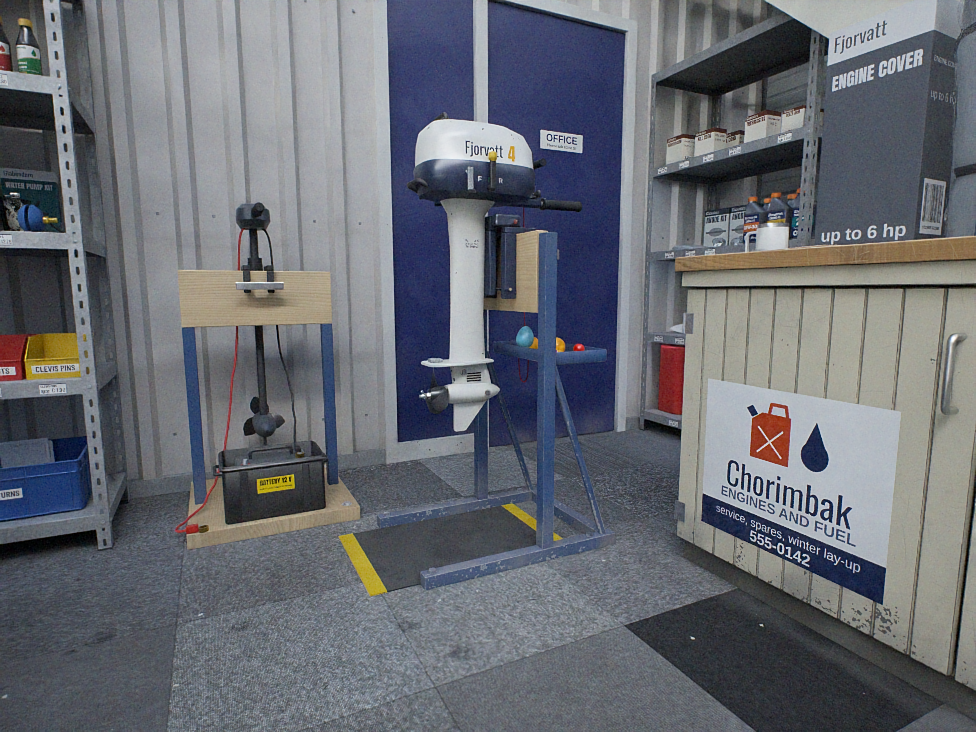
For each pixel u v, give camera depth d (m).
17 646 1.338
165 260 2.271
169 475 2.358
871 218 1.536
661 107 3.256
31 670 1.253
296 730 1.080
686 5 3.206
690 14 3.226
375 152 2.556
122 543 1.882
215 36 2.255
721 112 3.458
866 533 1.232
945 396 1.047
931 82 1.407
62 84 1.647
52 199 1.990
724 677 1.224
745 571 1.564
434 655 1.300
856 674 1.232
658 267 3.387
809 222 2.391
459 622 1.429
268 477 1.941
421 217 2.699
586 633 1.382
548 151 2.946
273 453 2.105
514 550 1.736
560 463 2.738
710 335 1.584
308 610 1.485
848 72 1.561
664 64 3.229
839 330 1.259
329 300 2.207
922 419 1.122
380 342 2.673
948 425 1.083
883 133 1.496
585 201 3.082
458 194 1.660
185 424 2.374
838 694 1.171
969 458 1.056
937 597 1.117
